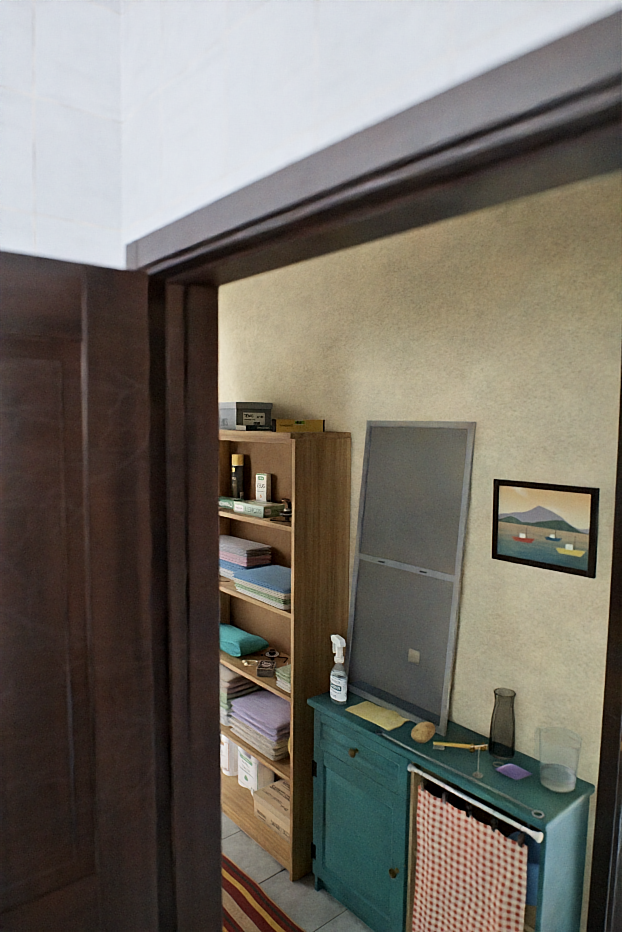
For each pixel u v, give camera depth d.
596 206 1.719
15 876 0.978
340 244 0.894
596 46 0.472
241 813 2.765
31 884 1.000
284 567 2.797
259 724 2.652
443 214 0.756
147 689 1.105
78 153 1.103
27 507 0.957
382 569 2.417
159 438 1.137
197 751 1.235
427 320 2.194
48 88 1.061
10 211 1.038
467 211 0.743
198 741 1.235
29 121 1.046
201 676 1.230
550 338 1.845
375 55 0.661
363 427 2.461
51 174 1.076
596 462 1.757
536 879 1.757
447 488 2.162
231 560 2.890
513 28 0.536
